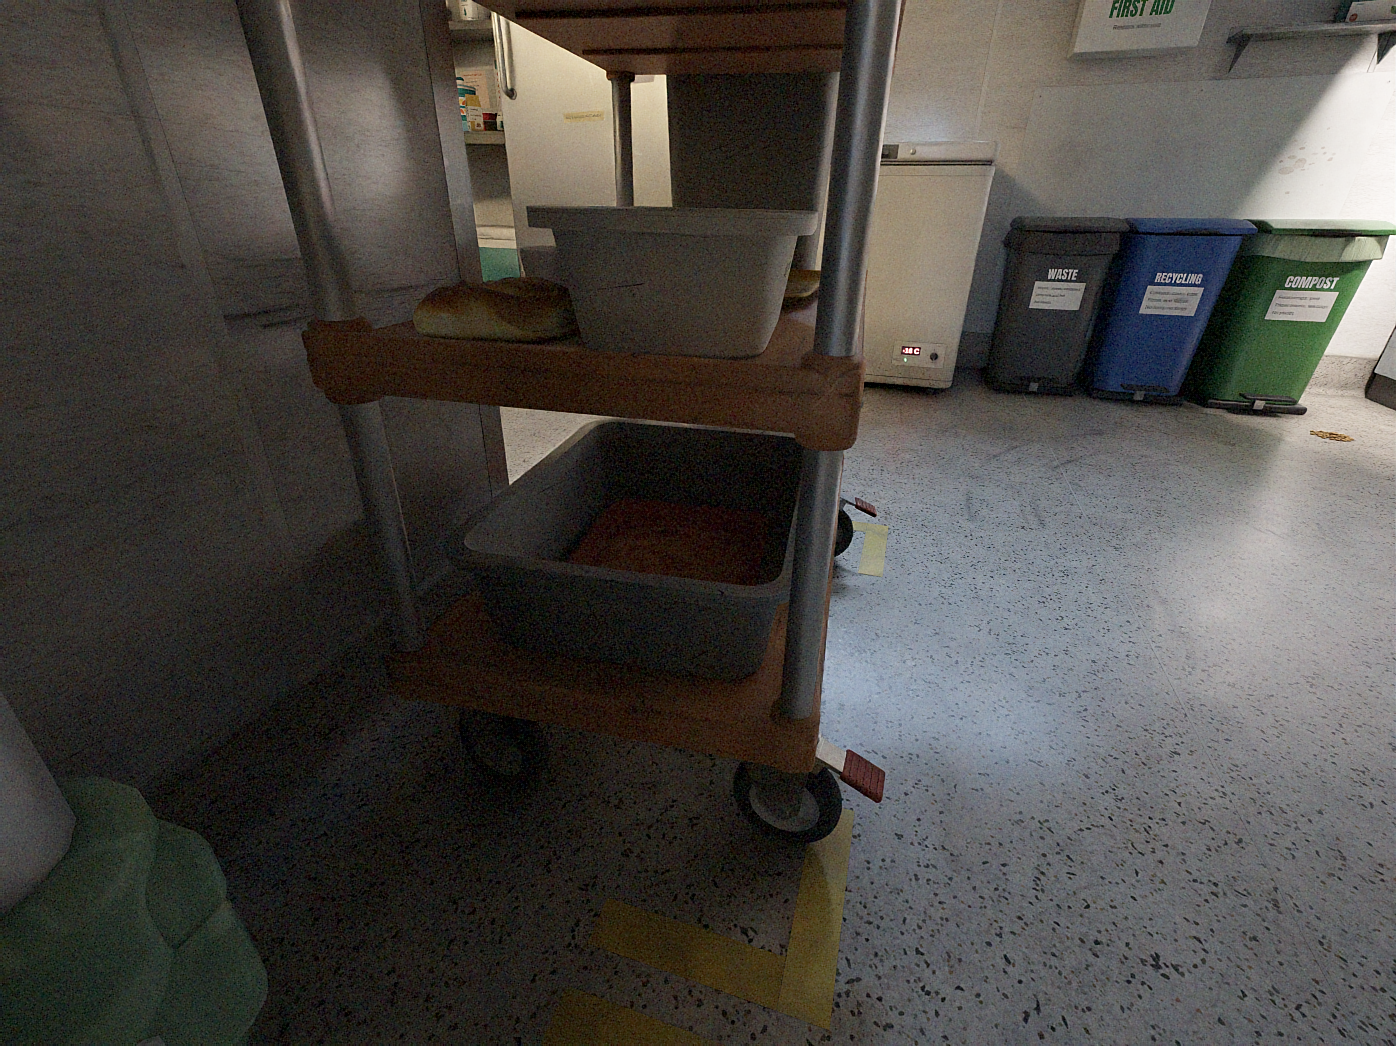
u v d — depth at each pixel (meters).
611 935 0.651
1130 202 2.596
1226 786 0.841
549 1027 0.580
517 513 0.808
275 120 0.480
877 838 0.757
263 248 0.646
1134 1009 0.607
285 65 0.469
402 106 0.784
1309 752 0.899
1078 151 2.577
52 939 0.097
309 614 0.760
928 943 0.653
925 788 0.823
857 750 0.877
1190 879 0.724
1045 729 0.922
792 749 0.621
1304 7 2.254
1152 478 1.797
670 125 1.137
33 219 0.483
